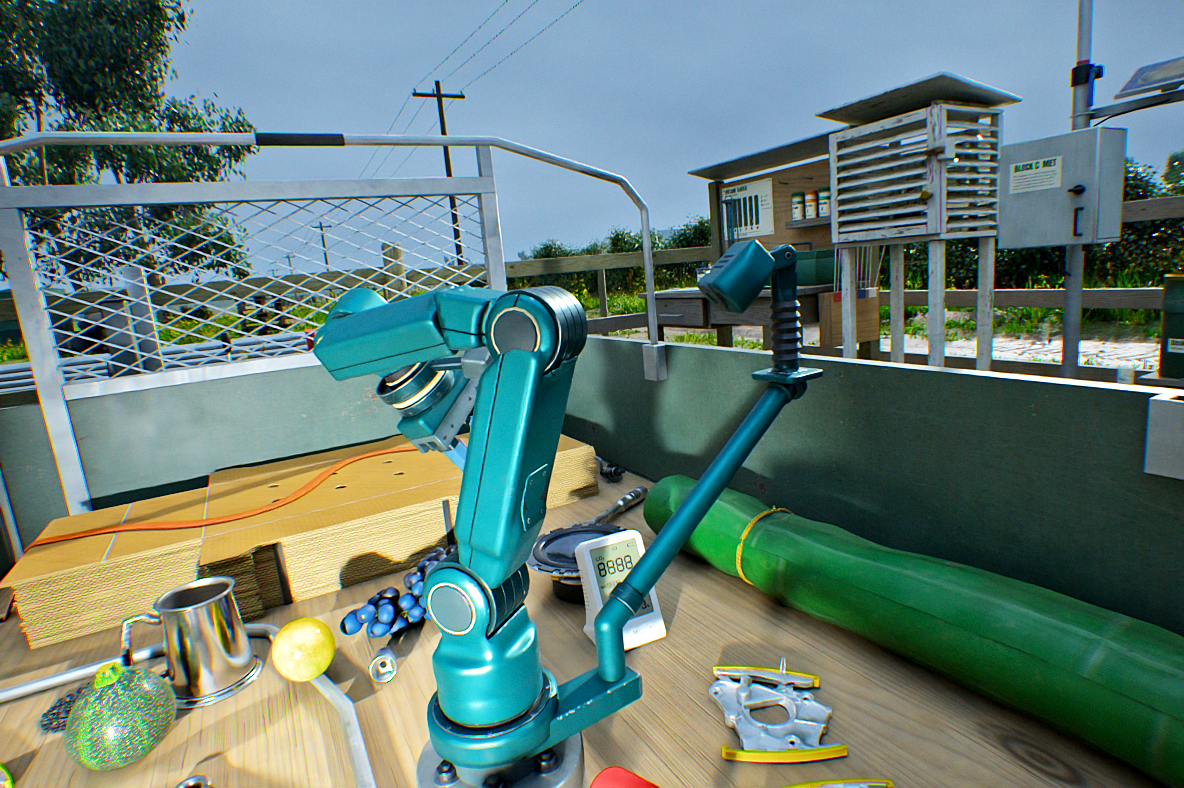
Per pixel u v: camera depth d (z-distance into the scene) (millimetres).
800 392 724
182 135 850
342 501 1099
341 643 852
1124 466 609
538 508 503
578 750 558
